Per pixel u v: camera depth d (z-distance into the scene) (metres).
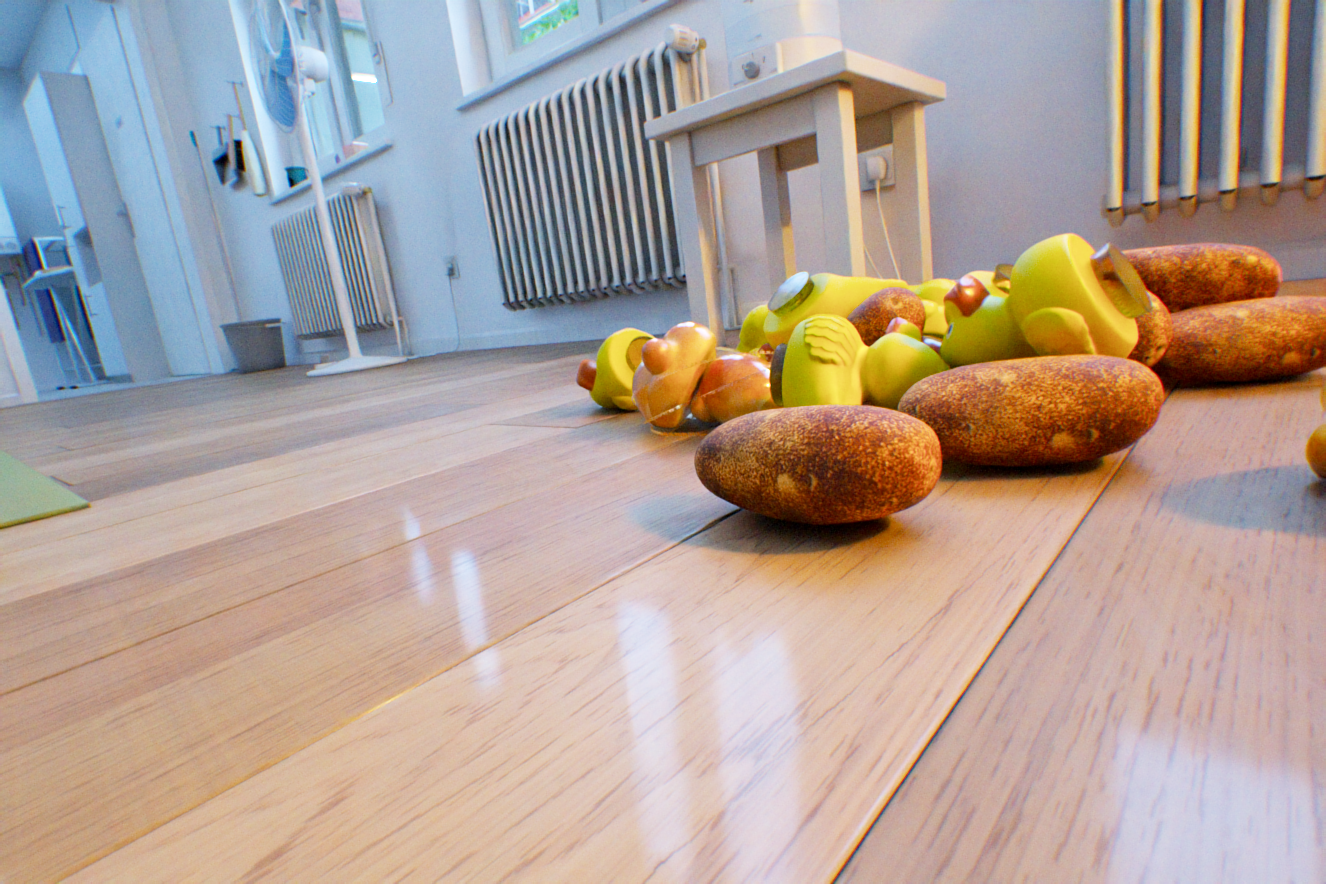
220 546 0.433
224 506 0.545
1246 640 0.195
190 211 4.009
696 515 0.368
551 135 2.029
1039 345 0.387
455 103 2.392
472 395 1.090
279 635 0.288
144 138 4.083
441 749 0.196
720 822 0.156
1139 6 1.179
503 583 0.311
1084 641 0.205
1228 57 1.034
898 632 0.225
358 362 2.341
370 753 0.199
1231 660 0.187
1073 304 0.372
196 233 4.035
